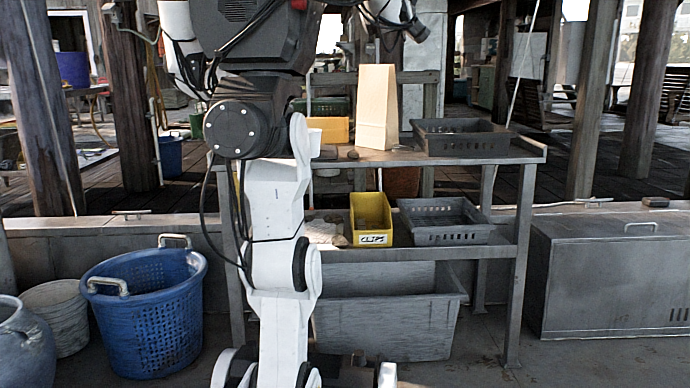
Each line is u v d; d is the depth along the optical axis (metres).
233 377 1.494
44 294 1.992
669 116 5.799
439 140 1.562
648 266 1.875
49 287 2.001
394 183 3.795
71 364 1.854
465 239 1.704
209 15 0.913
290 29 0.907
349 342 1.780
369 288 2.067
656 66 4.093
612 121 7.951
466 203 1.956
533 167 1.577
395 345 1.796
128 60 3.949
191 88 1.168
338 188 3.693
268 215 1.137
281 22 0.895
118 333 1.671
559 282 1.882
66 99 3.485
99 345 1.973
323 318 1.736
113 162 5.471
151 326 1.672
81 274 2.131
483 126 1.853
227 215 1.588
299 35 0.971
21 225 2.076
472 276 2.200
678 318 1.946
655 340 1.941
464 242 1.708
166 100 10.765
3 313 1.610
